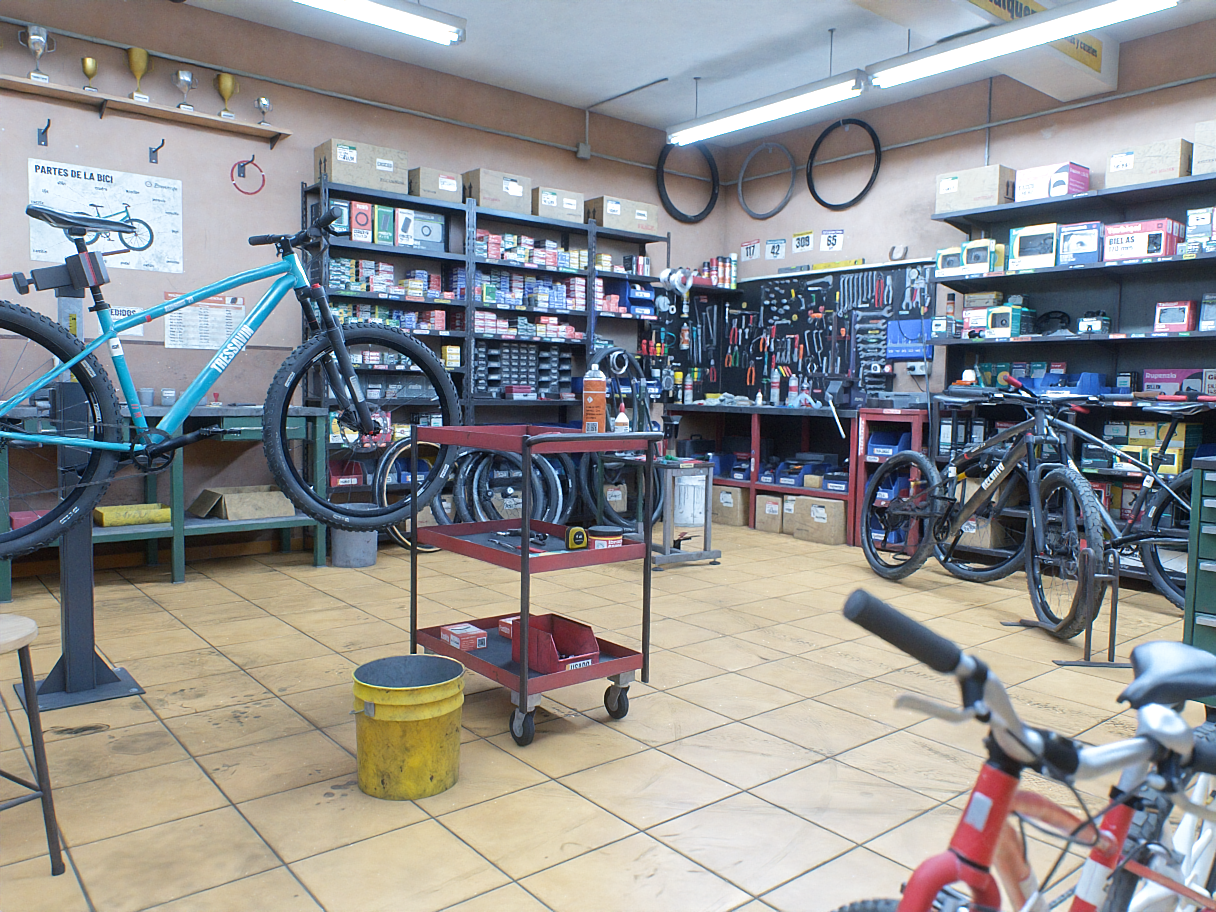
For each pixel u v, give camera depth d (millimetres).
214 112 4970
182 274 4920
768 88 6018
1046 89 5169
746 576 4878
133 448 2653
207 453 5063
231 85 4899
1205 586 2561
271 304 2903
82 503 2601
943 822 2108
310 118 5304
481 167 6045
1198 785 1424
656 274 7093
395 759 2154
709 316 7467
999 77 5688
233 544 5177
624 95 6160
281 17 5000
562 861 1905
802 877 1856
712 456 6950
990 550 5271
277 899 1741
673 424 5167
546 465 5846
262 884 1793
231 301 5087
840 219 6640
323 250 3016
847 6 4722
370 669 2335
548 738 2568
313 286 2934
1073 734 2675
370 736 2168
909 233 6208
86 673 2872
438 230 5684
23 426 4011
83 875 1814
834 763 2431
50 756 2383
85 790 2189
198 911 1697
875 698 2958
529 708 2478
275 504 4832
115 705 2765
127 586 4367
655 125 6905
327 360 3107
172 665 3165
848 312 6589
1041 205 5215
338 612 3944
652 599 4300
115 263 4711
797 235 6945
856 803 2196
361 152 5199
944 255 5758
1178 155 4627
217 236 5021
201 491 5056
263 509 4780
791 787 2278
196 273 4965
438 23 4223
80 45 4551
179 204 4886
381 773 2165
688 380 7148
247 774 2295
